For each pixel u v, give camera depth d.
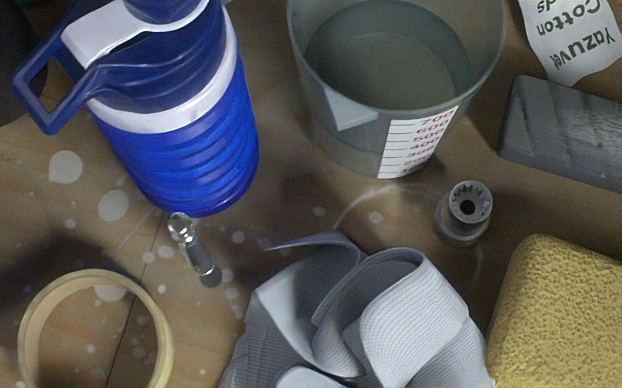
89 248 0.502
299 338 0.457
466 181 0.465
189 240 0.373
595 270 0.453
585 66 0.531
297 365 0.452
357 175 0.514
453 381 0.448
